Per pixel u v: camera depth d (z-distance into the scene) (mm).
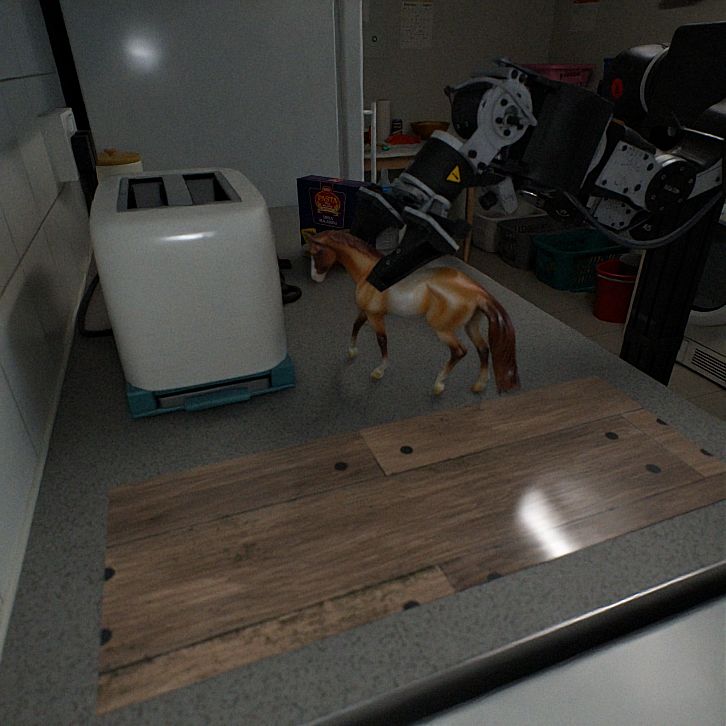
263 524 398
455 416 515
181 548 379
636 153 536
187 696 292
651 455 462
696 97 697
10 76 627
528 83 518
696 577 360
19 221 546
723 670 320
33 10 866
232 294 479
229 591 348
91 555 375
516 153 538
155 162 1138
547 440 481
